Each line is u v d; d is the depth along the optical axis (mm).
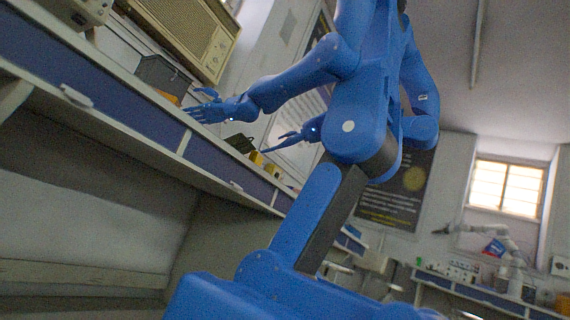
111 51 1256
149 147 848
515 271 2704
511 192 3640
